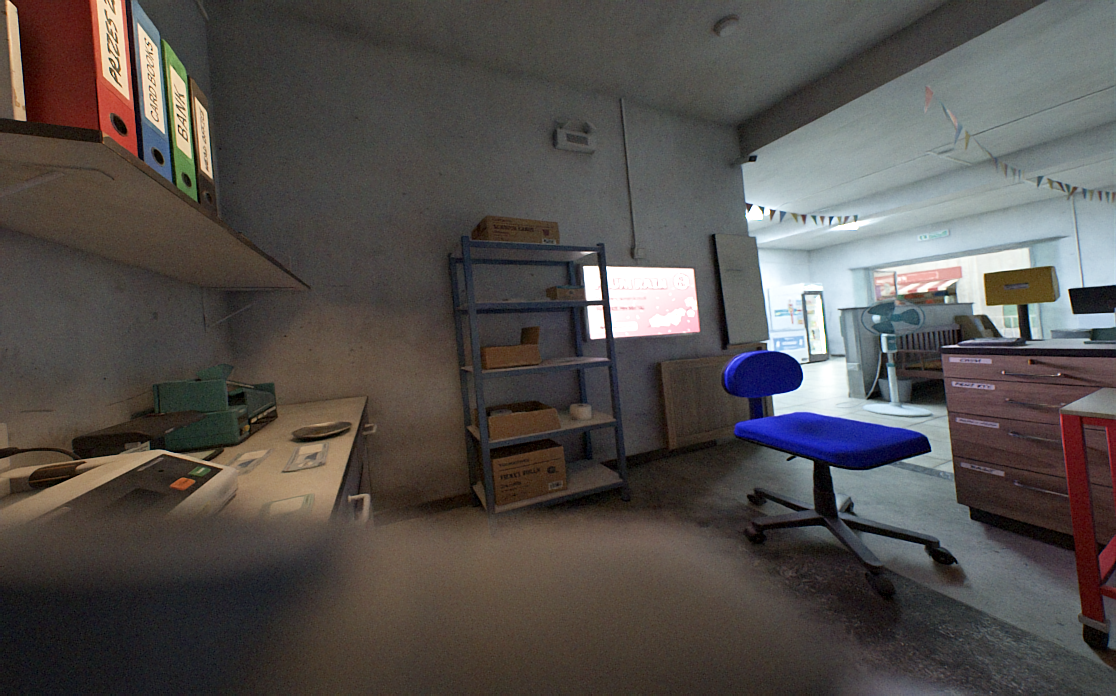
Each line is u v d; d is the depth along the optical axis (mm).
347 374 1540
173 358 991
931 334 3793
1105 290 1284
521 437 1471
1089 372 1085
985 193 4371
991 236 5192
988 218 5203
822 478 1285
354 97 1603
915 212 5033
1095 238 4445
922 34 1705
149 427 627
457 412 1713
